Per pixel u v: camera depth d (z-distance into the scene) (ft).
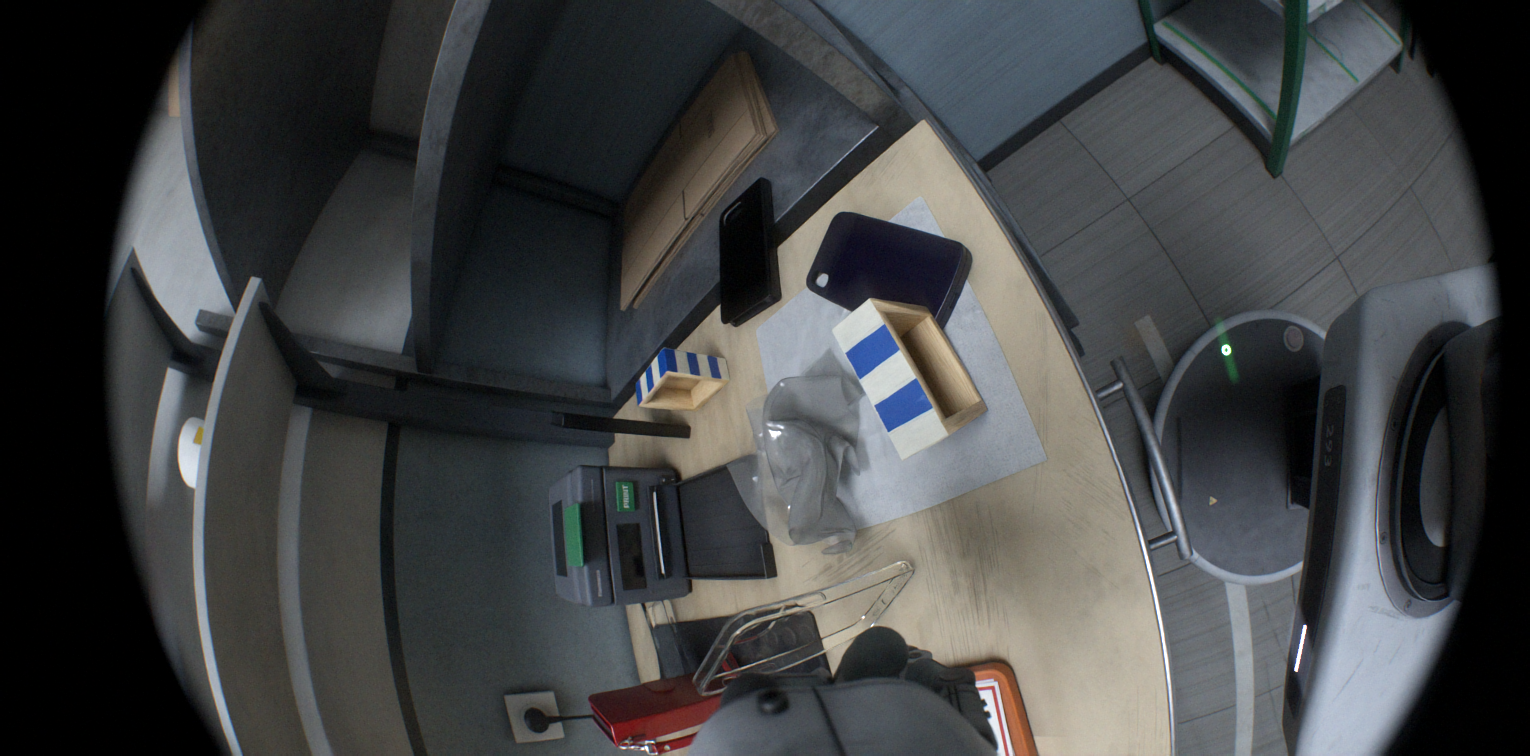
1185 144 2.358
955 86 2.938
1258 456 1.419
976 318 0.878
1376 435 0.183
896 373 0.672
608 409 2.598
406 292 1.828
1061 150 3.304
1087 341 3.023
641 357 2.217
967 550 0.801
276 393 0.813
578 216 3.102
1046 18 2.299
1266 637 1.307
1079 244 3.147
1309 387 1.027
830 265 1.186
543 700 1.397
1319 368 1.144
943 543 0.845
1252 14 1.248
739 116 1.712
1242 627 1.513
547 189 2.837
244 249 0.626
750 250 1.480
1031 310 0.790
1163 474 0.745
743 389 1.466
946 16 2.331
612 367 2.580
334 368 1.333
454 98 0.707
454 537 1.559
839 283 1.127
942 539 0.849
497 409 1.904
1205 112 2.157
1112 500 0.609
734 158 1.667
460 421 1.719
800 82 1.563
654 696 1.041
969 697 0.296
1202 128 2.207
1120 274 2.850
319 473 1.091
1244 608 1.560
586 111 2.488
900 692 0.205
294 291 1.183
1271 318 1.436
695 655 1.431
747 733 0.178
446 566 1.454
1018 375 0.793
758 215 1.484
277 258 0.965
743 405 1.451
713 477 1.498
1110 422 2.784
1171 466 1.847
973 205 0.920
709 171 1.809
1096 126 3.024
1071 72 2.792
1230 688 1.365
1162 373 2.510
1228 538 1.459
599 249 3.123
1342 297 1.272
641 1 1.887
